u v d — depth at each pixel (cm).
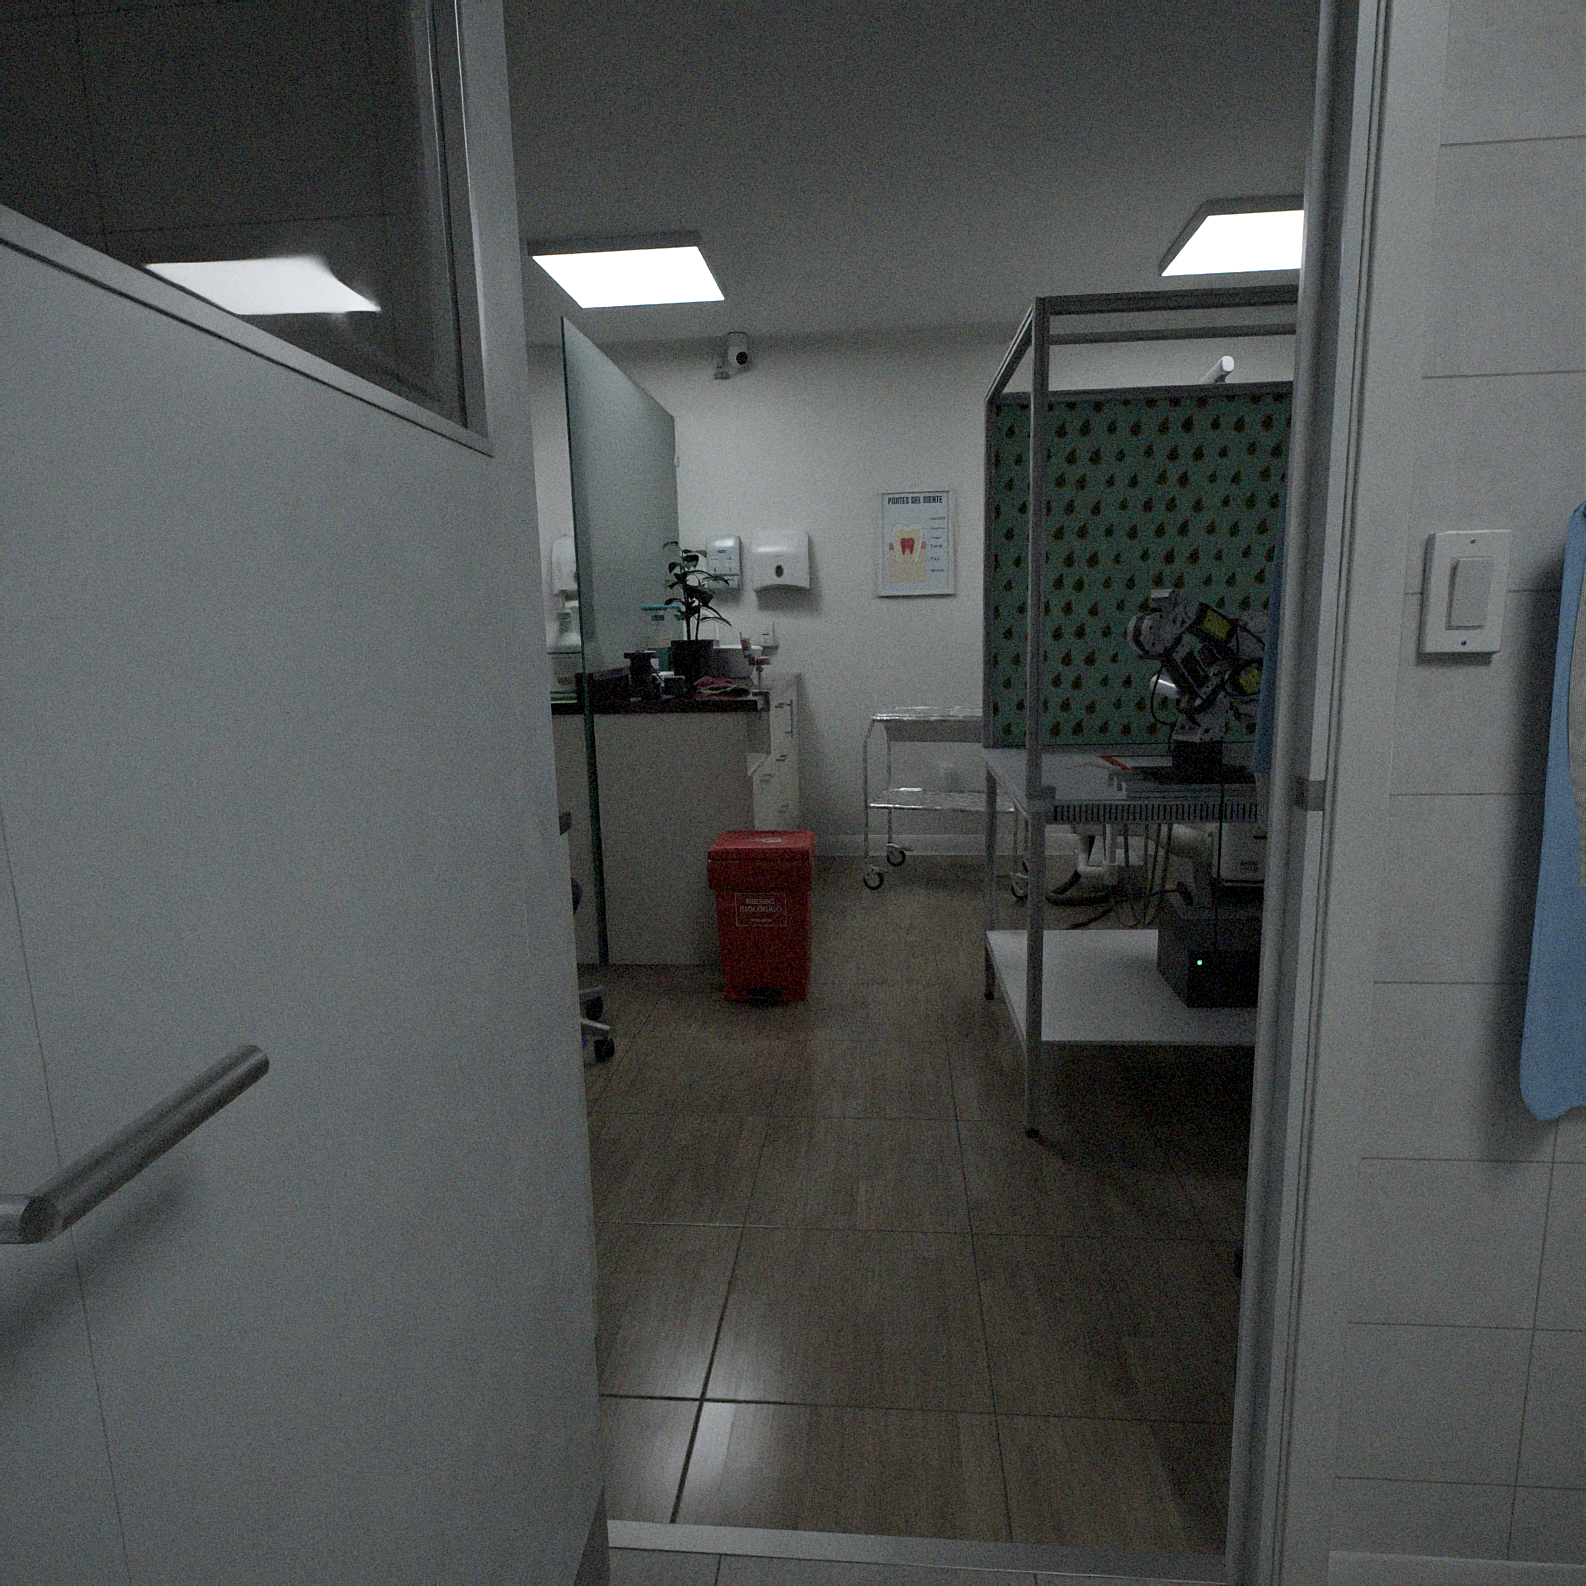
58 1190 33.8
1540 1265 108.9
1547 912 97.8
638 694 349.7
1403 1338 111.8
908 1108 245.8
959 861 490.4
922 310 432.7
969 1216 201.1
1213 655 231.4
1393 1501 115.5
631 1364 163.3
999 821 500.1
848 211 325.2
